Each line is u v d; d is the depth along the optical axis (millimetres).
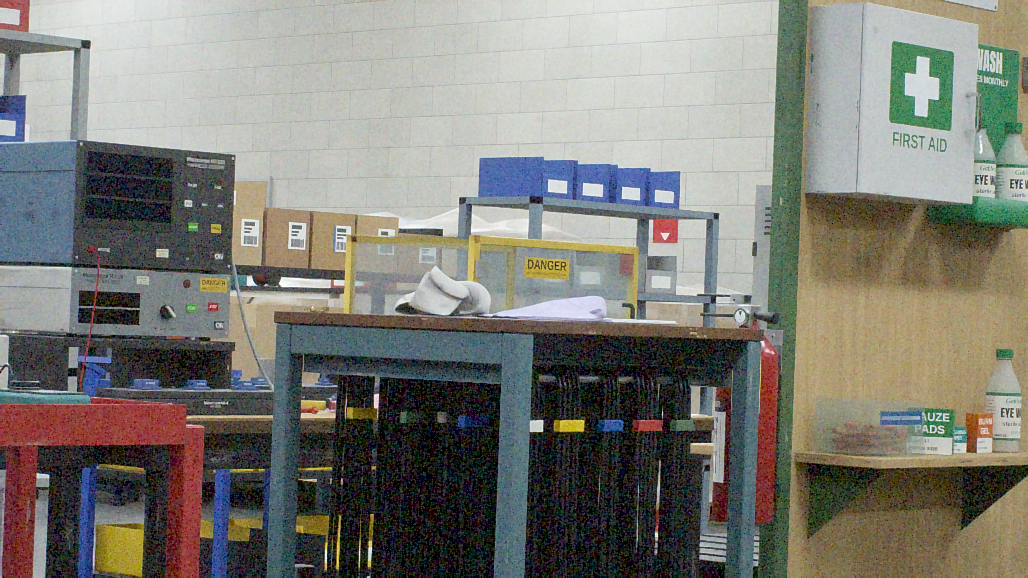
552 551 4015
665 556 4267
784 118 4591
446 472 4072
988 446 4896
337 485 4258
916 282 4893
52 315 5326
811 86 4627
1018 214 4962
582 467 4118
